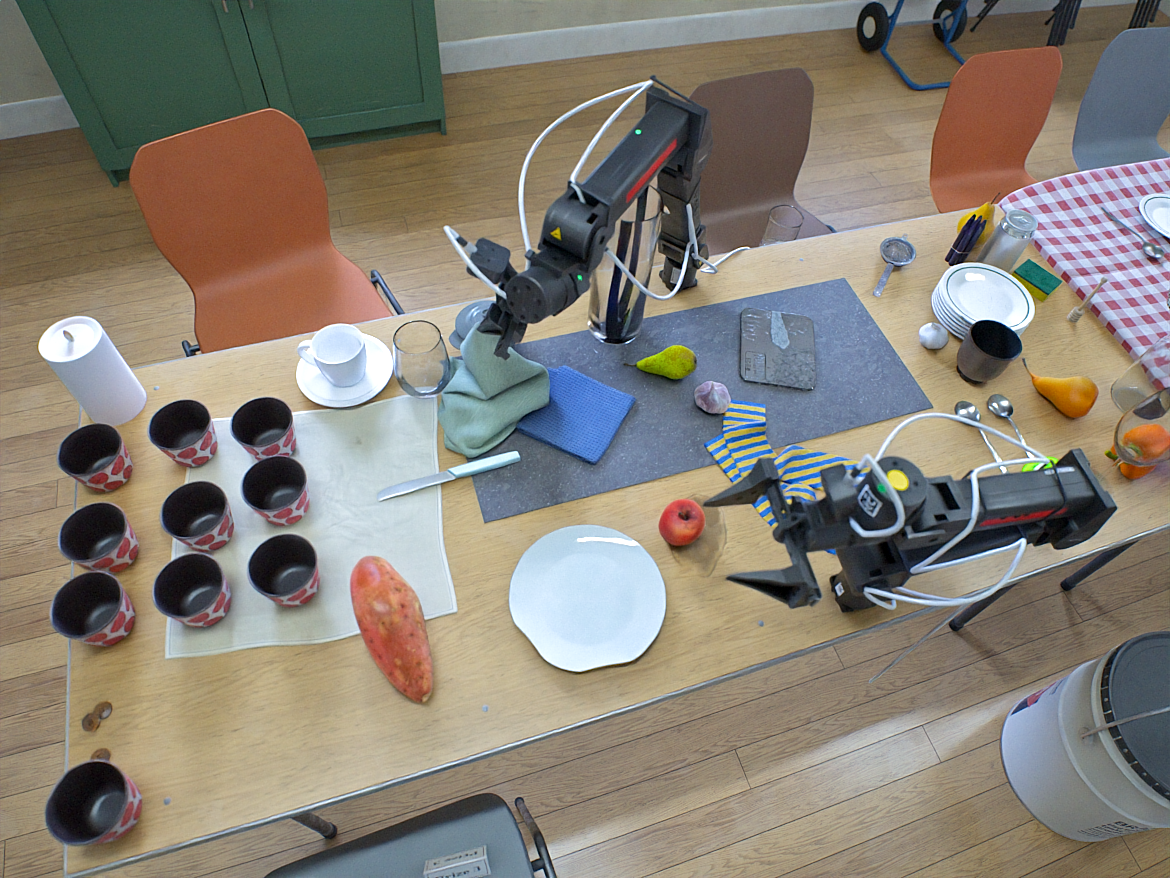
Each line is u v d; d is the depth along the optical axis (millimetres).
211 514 1091
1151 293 1484
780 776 1620
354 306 1720
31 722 1585
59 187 2541
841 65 3248
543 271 917
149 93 2332
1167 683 1370
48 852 1451
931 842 1559
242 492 1045
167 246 1621
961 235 1444
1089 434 1277
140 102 2345
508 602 1054
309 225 1767
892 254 1495
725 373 1302
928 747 1669
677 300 1396
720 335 1351
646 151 959
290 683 974
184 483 1125
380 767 924
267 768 915
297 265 1785
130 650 984
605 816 1557
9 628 1695
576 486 1161
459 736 950
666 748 1640
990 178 2135
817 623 1061
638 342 1330
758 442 1220
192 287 1699
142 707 945
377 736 944
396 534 1100
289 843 1493
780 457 1174
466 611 1043
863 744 1666
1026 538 952
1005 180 2139
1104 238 1574
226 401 1215
